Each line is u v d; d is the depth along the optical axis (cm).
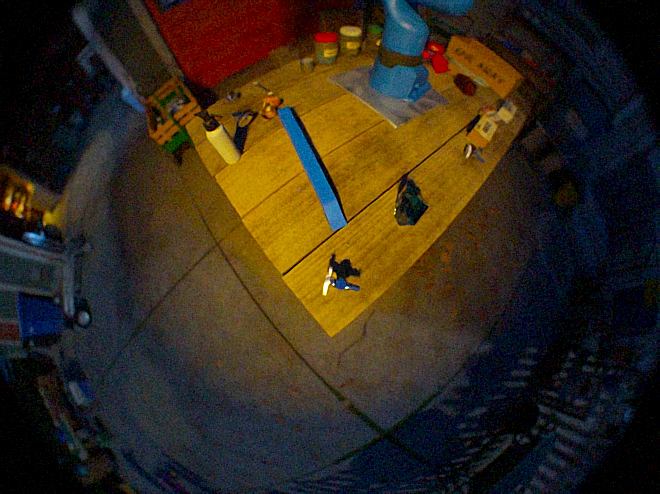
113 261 116.1
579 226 103.4
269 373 102.1
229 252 117.9
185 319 108.1
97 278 112.0
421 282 113.5
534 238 119.1
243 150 41.7
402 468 81.1
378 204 38.4
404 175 40.9
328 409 96.8
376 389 99.6
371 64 48.6
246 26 113.8
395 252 36.4
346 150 41.2
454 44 48.0
